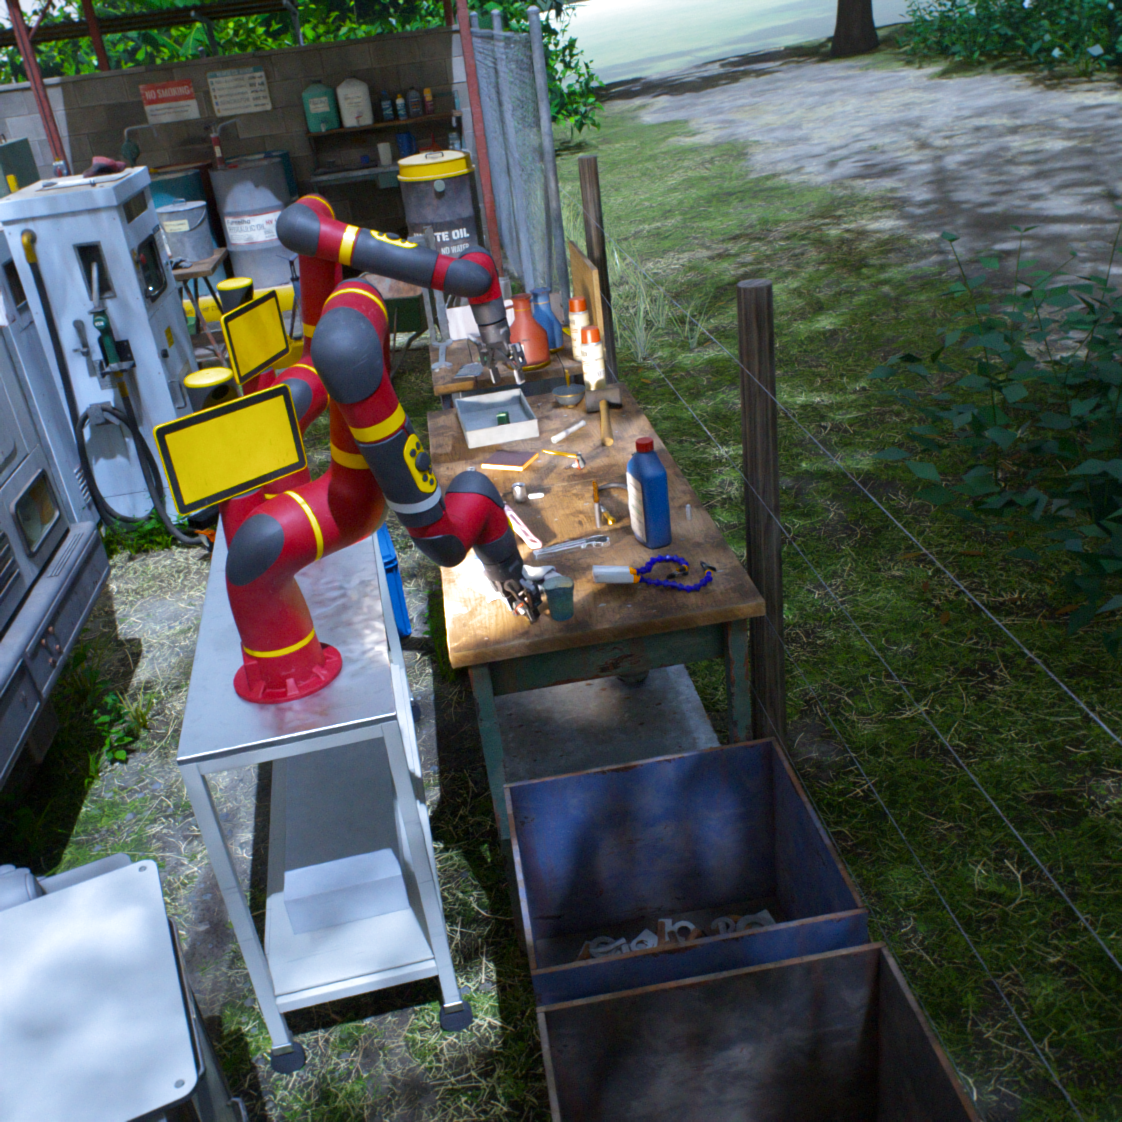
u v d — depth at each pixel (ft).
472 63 24.477
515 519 8.436
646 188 36.355
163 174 28.322
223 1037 7.921
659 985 5.435
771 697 9.415
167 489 15.924
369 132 30.668
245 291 8.348
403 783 6.714
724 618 7.042
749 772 7.154
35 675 9.495
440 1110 7.187
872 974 5.566
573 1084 5.638
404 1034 7.758
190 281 27.875
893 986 5.371
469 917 8.685
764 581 8.894
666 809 7.200
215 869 6.712
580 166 14.690
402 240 8.154
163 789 10.664
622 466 9.272
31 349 15.094
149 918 4.985
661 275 26.406
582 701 9.514
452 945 8.445
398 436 5.644
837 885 6.065
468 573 7.846
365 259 8.106
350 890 7.667
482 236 27.271
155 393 15.292
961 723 10.058
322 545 6.374
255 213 27.365
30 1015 4.557
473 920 8.651
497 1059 7.483
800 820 6.639
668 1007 5.479
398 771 6.669
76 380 15.074
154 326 15.103
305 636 6.792
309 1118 7.248
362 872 7.752
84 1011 4.542
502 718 9.428
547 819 7.108
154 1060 4.280
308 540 6.294
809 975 5.510
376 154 30.944
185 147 30.233
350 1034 7.813
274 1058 7.492
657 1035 5.558
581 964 5.611
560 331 12.471
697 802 7.208
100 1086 4.202
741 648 7.279
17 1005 4.614
